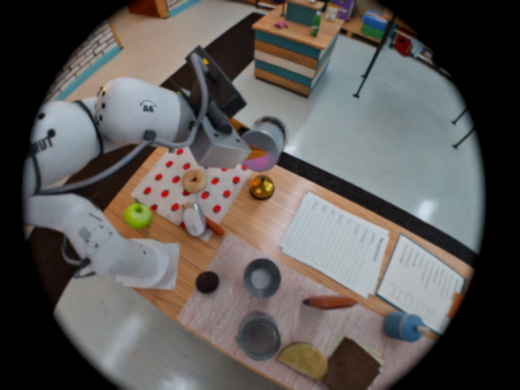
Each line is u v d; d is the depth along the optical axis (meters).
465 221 1.631
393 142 1.960
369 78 2.362
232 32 2.708
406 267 0.578
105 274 0.334
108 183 1.718
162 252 0.518
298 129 1.987
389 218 1.633
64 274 1.397
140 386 1.129
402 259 0.588
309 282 0.565
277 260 0.589
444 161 1.893
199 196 0.664
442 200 1.713
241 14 2.967
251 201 0.661
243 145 0.324
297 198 0.668
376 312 0.533
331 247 0.601
